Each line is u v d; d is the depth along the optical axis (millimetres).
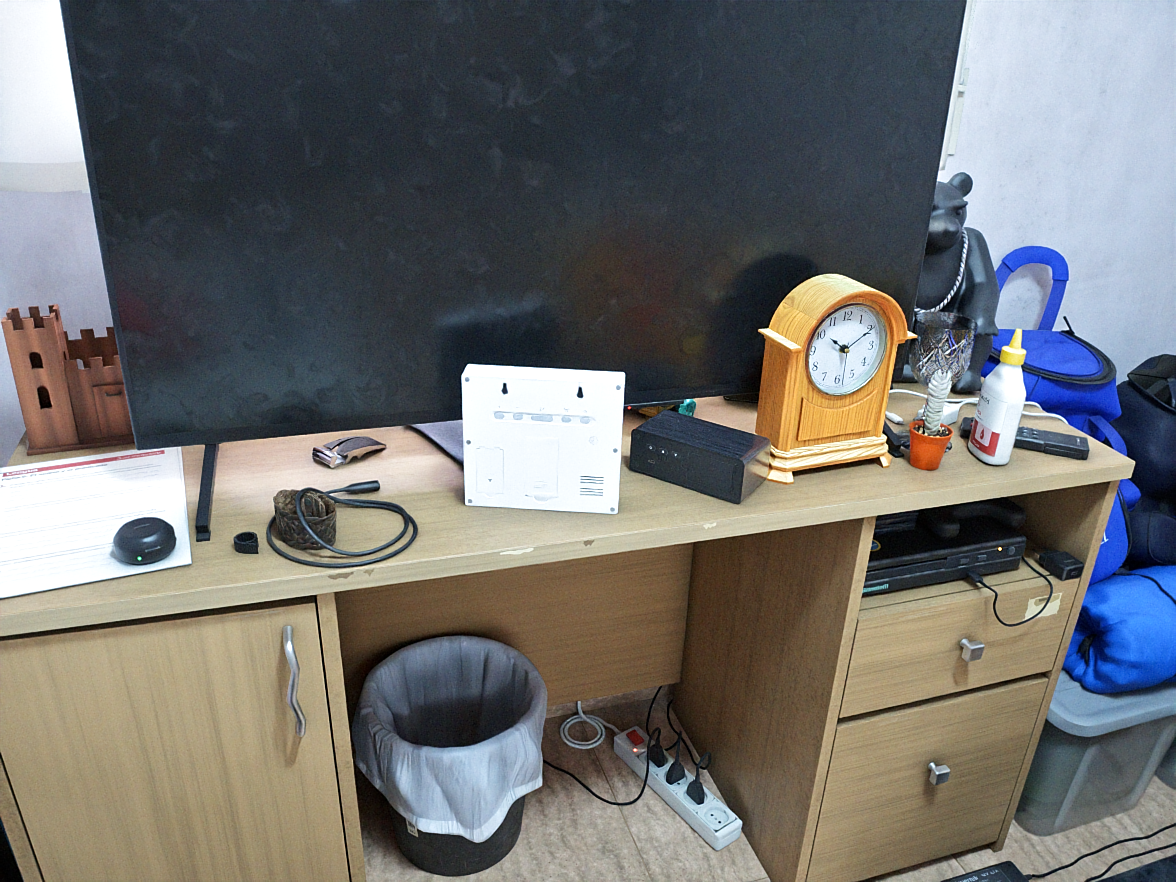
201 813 1016
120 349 967
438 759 1319
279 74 906
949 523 1262
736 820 1551
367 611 1513
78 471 1091
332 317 1022
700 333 1172
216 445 1045
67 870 993
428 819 1368
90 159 885
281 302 999
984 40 1508
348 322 1030
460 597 1557
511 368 1012
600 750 1744
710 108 1055
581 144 1027
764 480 1129
